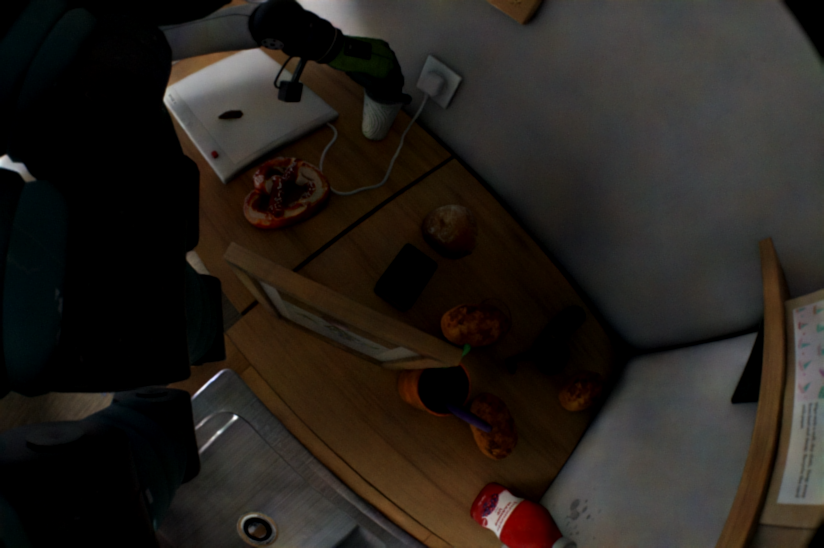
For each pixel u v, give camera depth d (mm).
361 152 555
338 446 411
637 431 411
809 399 89
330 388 432
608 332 621
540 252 605
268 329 430
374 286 485
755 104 159
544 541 271
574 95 357
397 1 416
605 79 305
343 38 322
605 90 317
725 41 142
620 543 264
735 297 321
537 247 607
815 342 104
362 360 456
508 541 312
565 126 406
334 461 403
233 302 425
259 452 515
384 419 440
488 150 555
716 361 351
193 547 404
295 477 519
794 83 96
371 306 482
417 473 428
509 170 553
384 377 457
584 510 366
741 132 197
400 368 382
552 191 512
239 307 426
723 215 282
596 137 379
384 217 529
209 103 478
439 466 439
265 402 401
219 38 256
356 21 508
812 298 123
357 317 219
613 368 586
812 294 124
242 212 464
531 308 562
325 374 436
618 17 226
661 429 368
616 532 285
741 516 84
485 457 462
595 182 433
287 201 490
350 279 484
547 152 465
